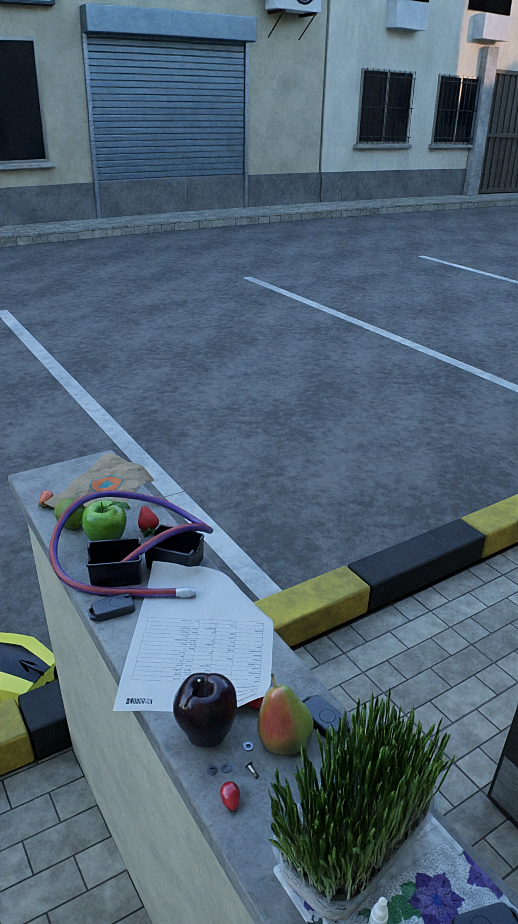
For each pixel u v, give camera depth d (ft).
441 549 8.136
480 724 6.305
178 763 2.586
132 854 4.553
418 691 6.666
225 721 2.540
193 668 3.028
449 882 2.170
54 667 6.594
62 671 5.145
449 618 7.633
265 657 3.099
